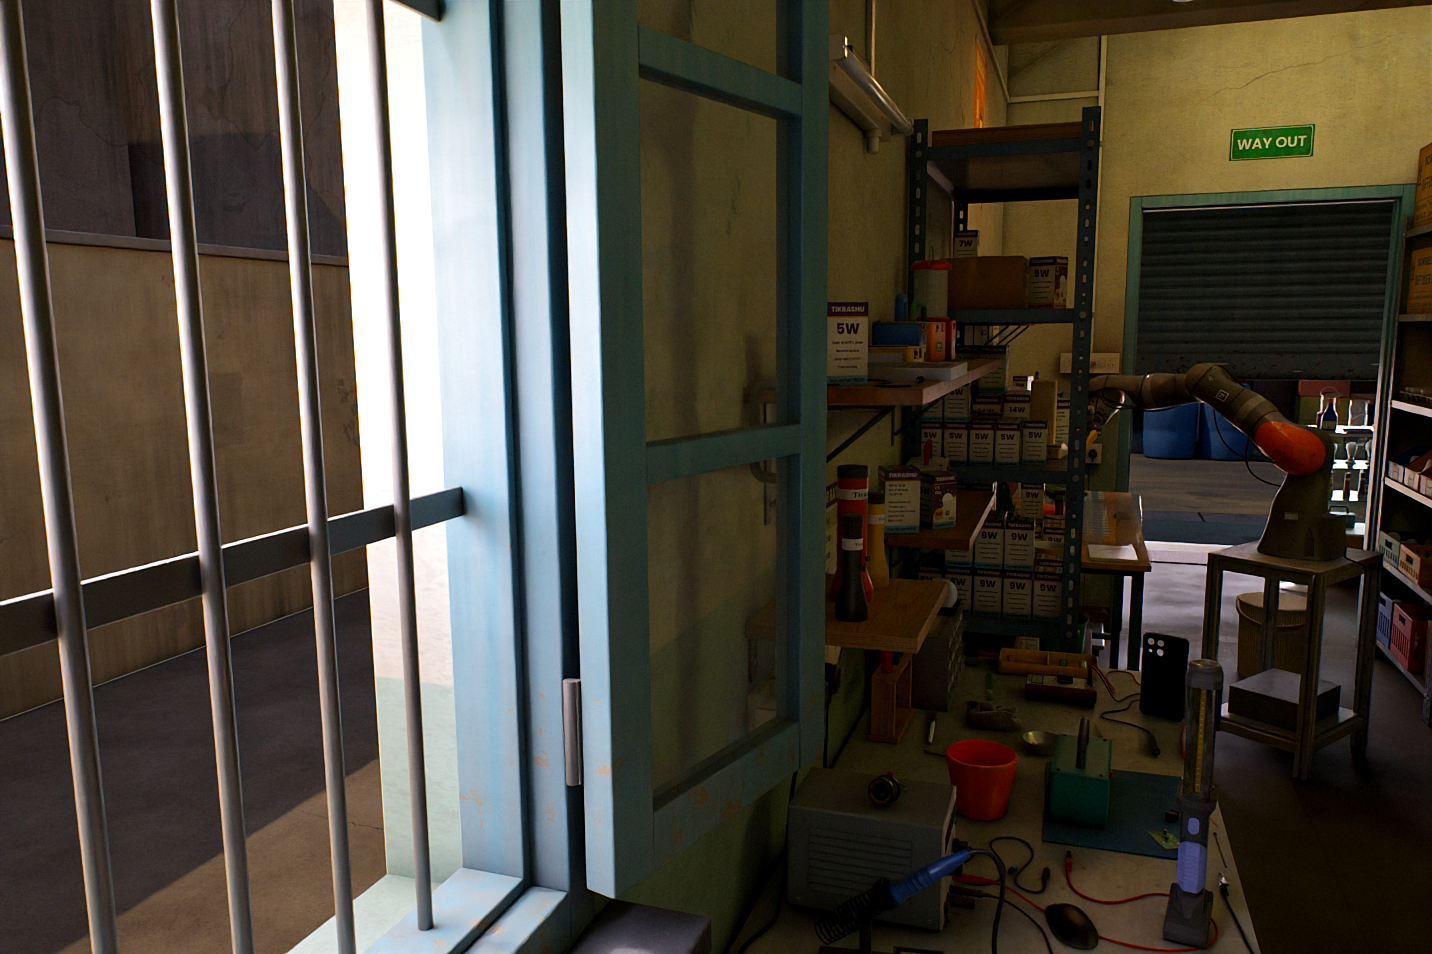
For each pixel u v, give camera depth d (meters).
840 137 1.726
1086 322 2.271
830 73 1.517
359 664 4.839
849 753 1.886
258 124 8.562
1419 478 4.247
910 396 1.218
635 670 0.865
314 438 0.667
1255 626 4.470
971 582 2.480
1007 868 1.480
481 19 0.785
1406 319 4.472
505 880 0.884
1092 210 2.234
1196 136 4.786
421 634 0.959
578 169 0.787
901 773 1.799
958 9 3.128
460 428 0.843
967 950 1.286
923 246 2.360
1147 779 1.760
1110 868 1.478
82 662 0.515
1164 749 1.891
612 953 0.880
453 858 0.985
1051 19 3.949
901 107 2.265
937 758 1.860
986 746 1.690
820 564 1.123
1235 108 4.719
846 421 1.863
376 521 0.748
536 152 0.799
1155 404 3.946
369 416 0.943
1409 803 3.339
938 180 2.763
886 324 1.848
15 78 0.472
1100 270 5.002
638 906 0.952
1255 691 3.651
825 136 1.059
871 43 1.880
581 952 0.882
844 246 1.789
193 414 0.579
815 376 1.081
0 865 3.031
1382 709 4.155
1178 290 7.105
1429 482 4.120
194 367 0.575
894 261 2.263
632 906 0.952
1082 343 2.280
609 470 0.818
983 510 2.130
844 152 1.759
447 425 0.847
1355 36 4.530
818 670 1.138
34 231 0.483
